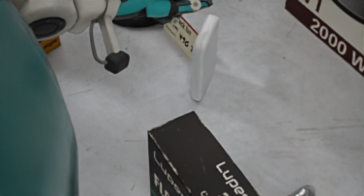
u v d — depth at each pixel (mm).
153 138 469
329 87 697
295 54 731
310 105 680
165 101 682
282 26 762
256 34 752
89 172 620
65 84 696
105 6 495
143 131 655
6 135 86
